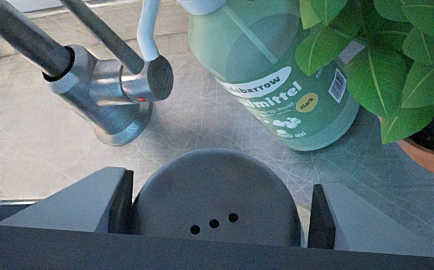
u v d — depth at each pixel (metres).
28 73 0.807
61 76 0.692
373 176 0.582
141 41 0.463
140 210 0.202
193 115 0.685
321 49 0.391
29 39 0.623
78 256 0.119
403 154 0.578
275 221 0.201
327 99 0.576
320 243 0.201
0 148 0.779
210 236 0.200
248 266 0.120
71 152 0.733
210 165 0.205
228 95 0.676
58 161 0.736
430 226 0.546
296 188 0.607
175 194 0.203
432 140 0.476
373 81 0.407
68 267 0.115
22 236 0.124
